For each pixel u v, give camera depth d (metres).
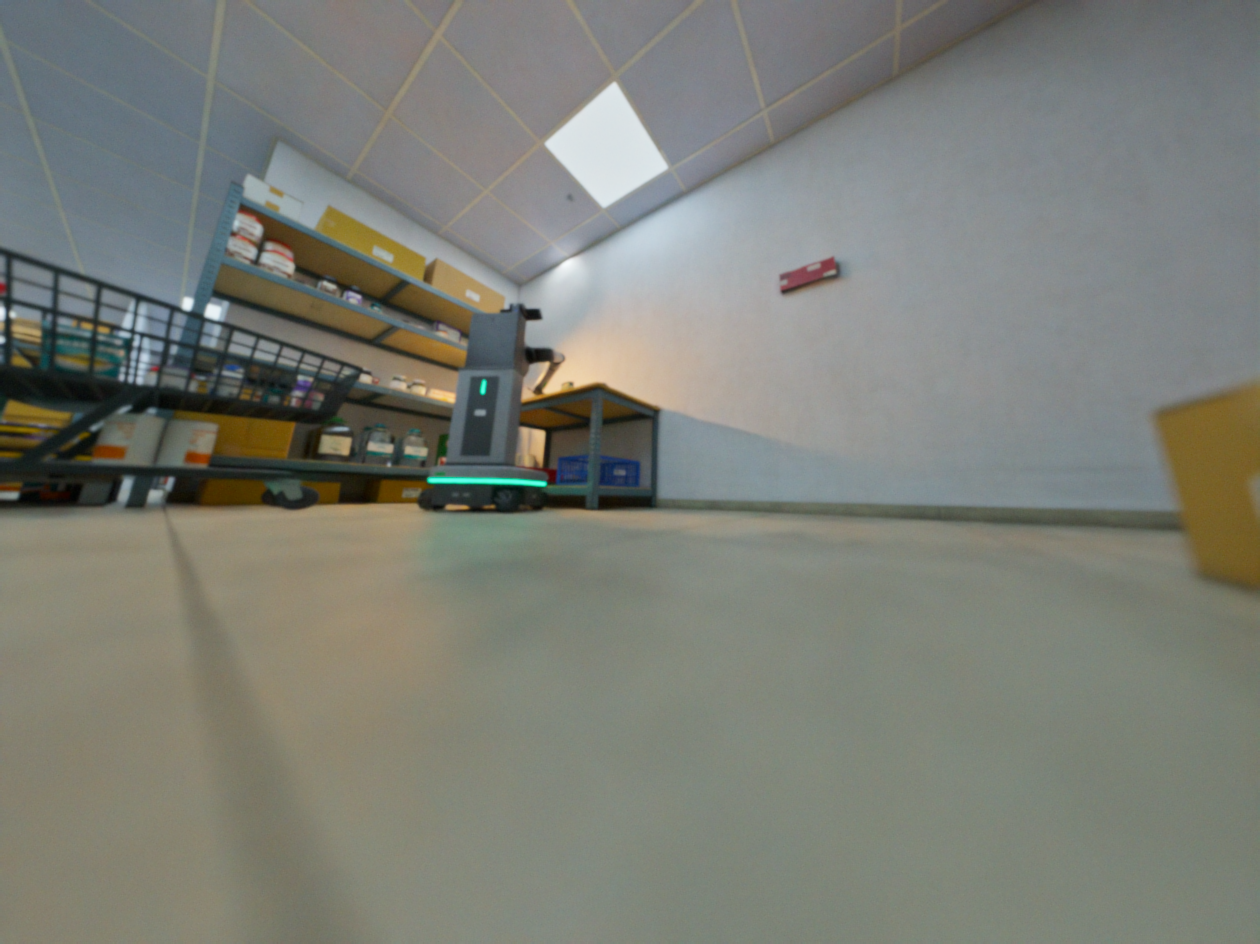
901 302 1.527
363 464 1.860
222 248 1.503
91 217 2.703
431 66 1.706
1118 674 0.162
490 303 2.670
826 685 0.148
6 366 0.850
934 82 1.611
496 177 2.302
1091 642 0.198
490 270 3.218
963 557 0.480
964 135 1.503
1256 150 1.055
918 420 1.416
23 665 0.154
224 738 0.111
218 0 1.485
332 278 1.856
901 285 1.539
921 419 1.411
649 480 2.137
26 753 0.104
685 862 0.076
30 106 1.916
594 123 1.957
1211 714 0.132
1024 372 1.261
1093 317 1.187
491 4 1.485
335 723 0.119
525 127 1.982
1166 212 1.135
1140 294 1.136
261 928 0.063
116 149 2.153
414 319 2.622
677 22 1.531
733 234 2.107
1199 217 1.094
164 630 0.194
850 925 0.065
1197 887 0.073
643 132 2.001
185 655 0.165
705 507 1.880
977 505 1.269
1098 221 1.222
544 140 2.053
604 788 0.095
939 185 1.524
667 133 2.004
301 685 0.142
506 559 0.418
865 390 1.546
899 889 0.071
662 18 1.520
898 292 1.540
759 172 2.079
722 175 2.239
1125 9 1.280
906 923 0.066
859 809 0.090
